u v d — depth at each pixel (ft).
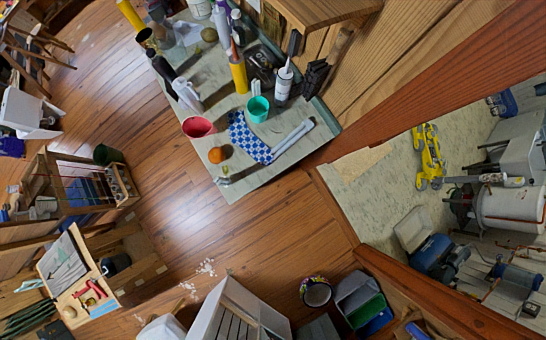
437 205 5.373
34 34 3.553
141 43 1.987
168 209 5.299
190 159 5.376
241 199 5.335
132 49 5.573
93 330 4.974
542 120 2.797
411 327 2.362
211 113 2.447
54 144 5.361
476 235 4.171
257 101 2.258
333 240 5.298
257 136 2.437
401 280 2.951
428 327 2.430
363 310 4.719
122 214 5.270
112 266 4.767
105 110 5.439
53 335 4.040
